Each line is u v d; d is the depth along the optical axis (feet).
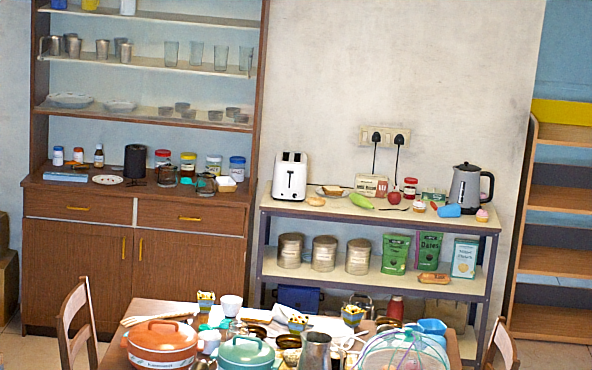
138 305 14.376
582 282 23.486
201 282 18.422
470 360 18.511
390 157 19.101
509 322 20.278
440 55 18.557
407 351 12.314
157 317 13.978
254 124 18.017
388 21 18.447
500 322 13.657
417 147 19.024
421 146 19.015
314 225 19.526
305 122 19.011
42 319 18.775
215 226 18.131
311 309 18.804
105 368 12.653
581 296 21.523
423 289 18.215
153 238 18.250
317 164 19.209
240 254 18.243
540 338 20.402
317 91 18.847
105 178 18.539
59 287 18.591
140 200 18.077
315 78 18.786
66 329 12.805
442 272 19.009
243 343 12.657
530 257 20.623
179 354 12.468
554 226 21.145
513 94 18.673
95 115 18.131
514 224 20.364
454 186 18.347
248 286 19.642
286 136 19.100
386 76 18.708
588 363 19.731
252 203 18.686
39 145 18.741
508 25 18.354
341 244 19.597
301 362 12.371
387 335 12.629
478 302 18.212
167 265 18.371
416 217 17.981
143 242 18.280
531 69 18.538
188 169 18.933
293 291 18.681
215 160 18.865
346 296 19.869
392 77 18.707
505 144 18.923
